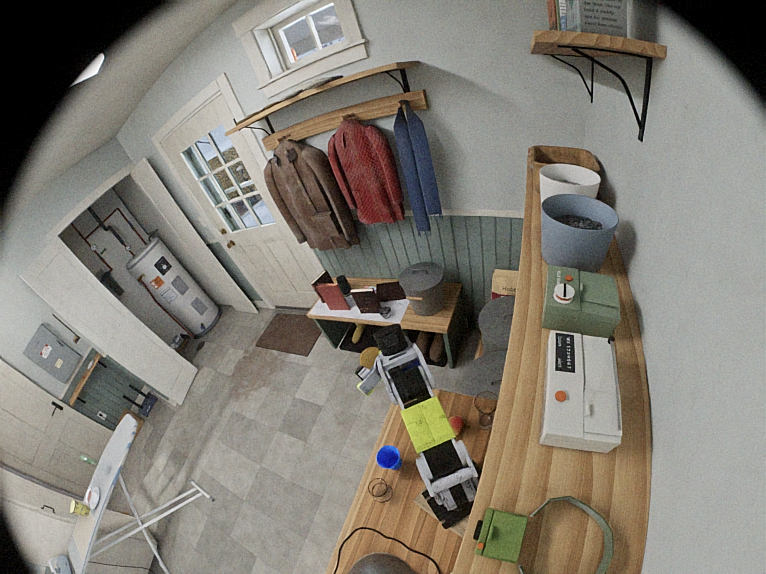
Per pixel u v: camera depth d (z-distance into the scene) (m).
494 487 0.349
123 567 1.202
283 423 2.051
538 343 0.458
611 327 0.404
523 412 0.398
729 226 0.167
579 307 0.409
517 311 0.506
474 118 0.943
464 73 0.780
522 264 0.577
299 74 0.878
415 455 0.857
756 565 0.080
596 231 0.422
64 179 0.944
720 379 0.191
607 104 0.496
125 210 2.002
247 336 2.772
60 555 0.705
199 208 1.838
